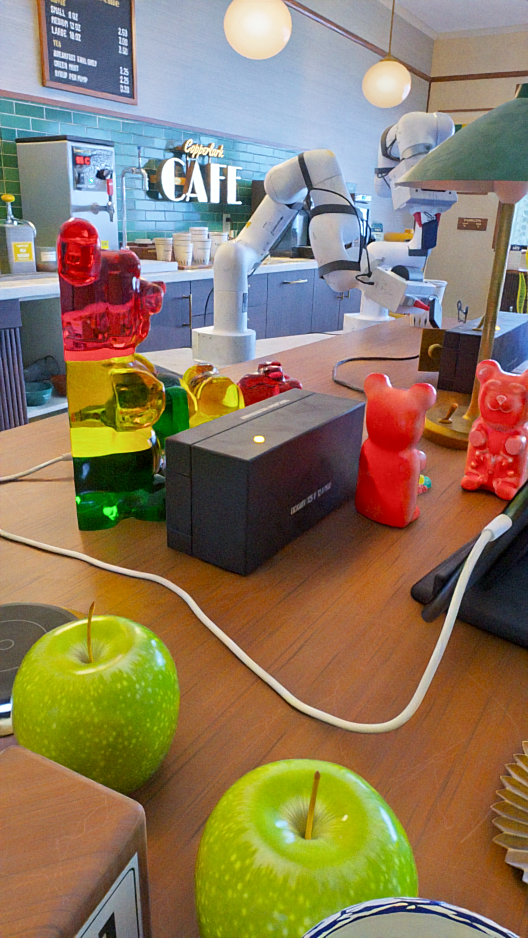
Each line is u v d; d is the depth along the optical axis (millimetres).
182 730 324
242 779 217
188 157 3344
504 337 979
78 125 2787
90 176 2477
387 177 1604
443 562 470
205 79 3388
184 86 3273
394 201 1392
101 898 184
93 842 187
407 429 509
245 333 1509
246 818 198
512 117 617
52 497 580
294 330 3628
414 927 144
